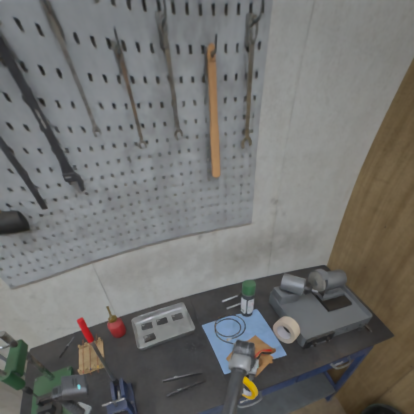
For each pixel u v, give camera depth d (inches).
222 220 40.43
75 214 30.31
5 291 34.98
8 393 53.31
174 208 35.57
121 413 33.88
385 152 36.36
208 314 49.19
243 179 35.23
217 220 40.75
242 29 23.92
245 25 23.86
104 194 29.83
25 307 38.57
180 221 37.85
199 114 26.72
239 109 27.71
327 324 44.79
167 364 42.40
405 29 30.08
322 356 42.64
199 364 42.25
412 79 32.48
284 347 43.96
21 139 23.72
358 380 62.88
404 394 48.02
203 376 40.85
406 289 40.50
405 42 30.86
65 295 40.48
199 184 33.69
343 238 51.24
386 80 32.50
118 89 23.35
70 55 21.56
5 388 51.63
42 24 20.58
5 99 22.13
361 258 48.45
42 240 31.10
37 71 21.63
